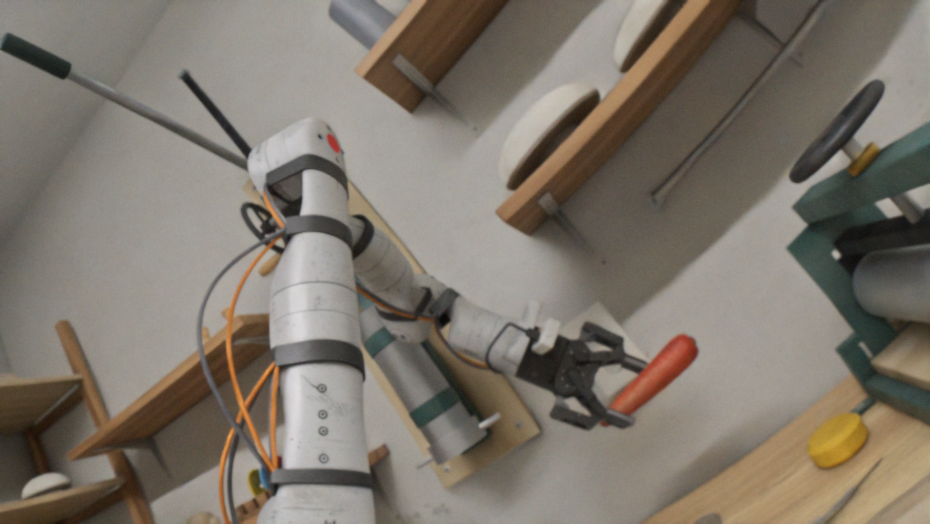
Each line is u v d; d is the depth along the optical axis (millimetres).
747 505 315
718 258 485
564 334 647
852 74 328
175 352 1338
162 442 1322
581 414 478
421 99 906
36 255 1900
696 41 451
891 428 183
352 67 1044
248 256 1205
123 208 1572
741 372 433
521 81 763
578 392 496
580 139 506
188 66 1432
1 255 2094
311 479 383
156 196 1471
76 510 1453
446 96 876
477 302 790
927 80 234
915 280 164
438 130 885
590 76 665
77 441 1588
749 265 446
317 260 507
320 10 1117
